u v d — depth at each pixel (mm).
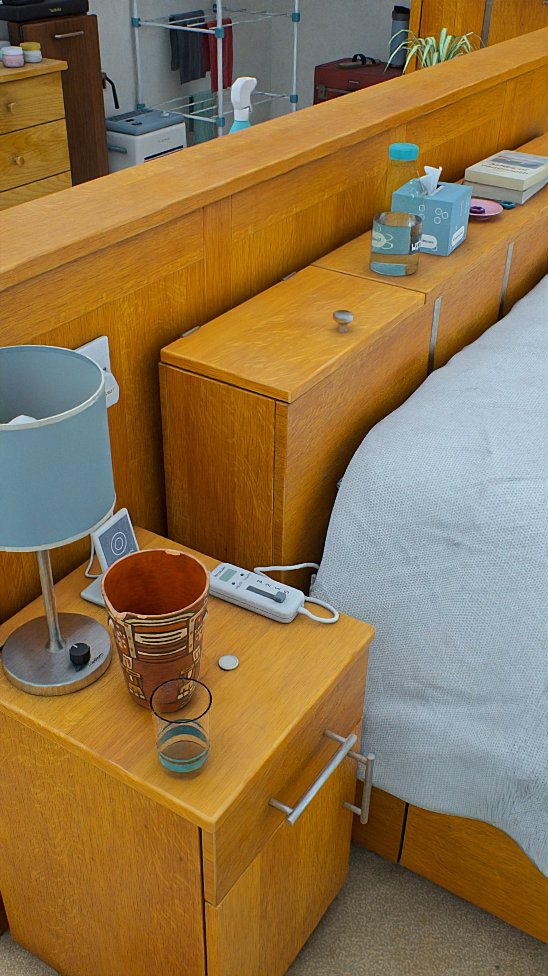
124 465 1396
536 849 1318
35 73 3061
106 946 1316
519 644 1273
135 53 4093
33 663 1155
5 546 984
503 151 2071
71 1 3494
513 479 1309
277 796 1146
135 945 1261
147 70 4189
